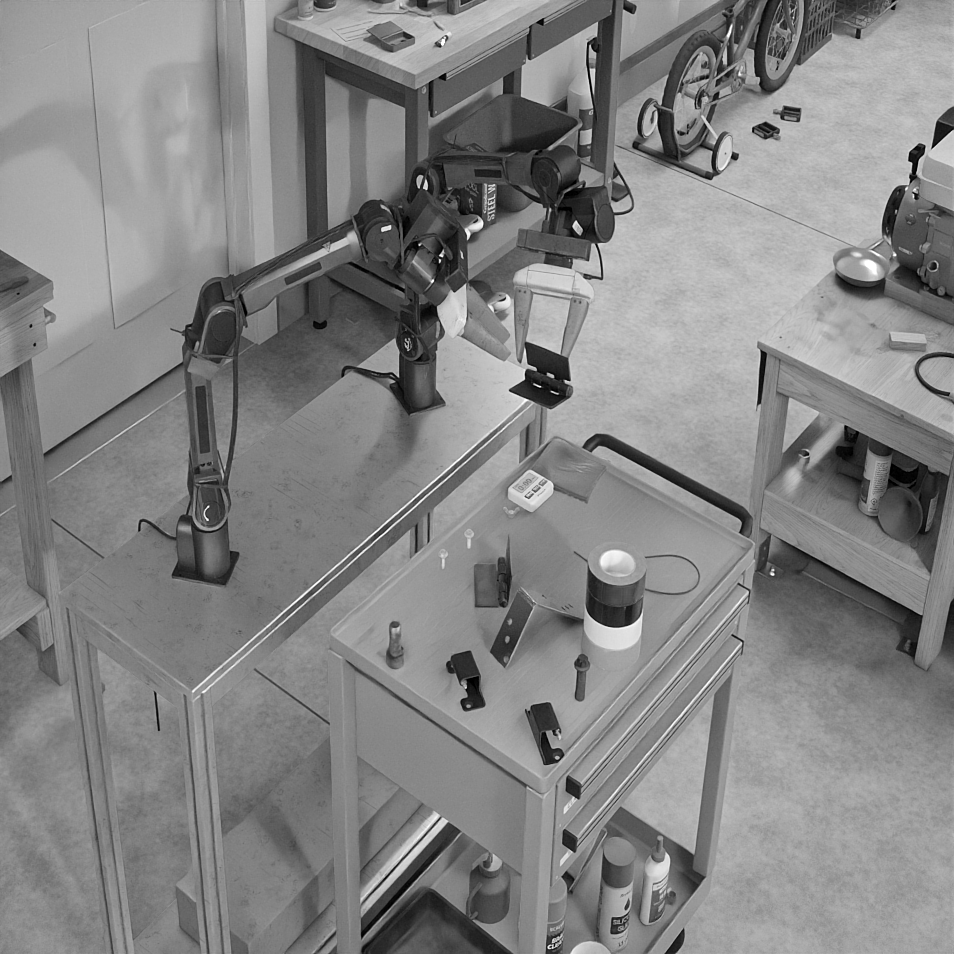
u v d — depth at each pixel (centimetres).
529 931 256.8
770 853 352.7
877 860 351.7
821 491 409.9
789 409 480.9
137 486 445.3
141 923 334.3
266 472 291.9
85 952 328.3
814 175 595.4
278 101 474.0
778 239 558.2
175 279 475.2
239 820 356.3
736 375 493.8
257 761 369.7
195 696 250.7
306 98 471.8
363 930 334.8
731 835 356.4
